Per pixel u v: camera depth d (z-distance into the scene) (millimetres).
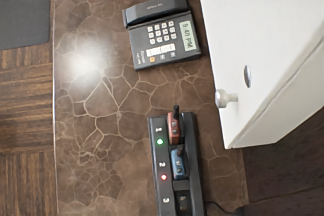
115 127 943
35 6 2081
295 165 500
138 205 888
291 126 471
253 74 367
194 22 1025
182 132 825
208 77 978
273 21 285
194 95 964
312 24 213
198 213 819
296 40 243
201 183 889
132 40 989
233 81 466
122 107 958
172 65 989
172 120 818
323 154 402
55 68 993
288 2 247
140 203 889
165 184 856
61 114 955
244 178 850
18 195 1779
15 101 1920
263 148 659
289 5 246
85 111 957
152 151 913
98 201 892
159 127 894
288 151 525
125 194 896
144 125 944
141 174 909
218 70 564
